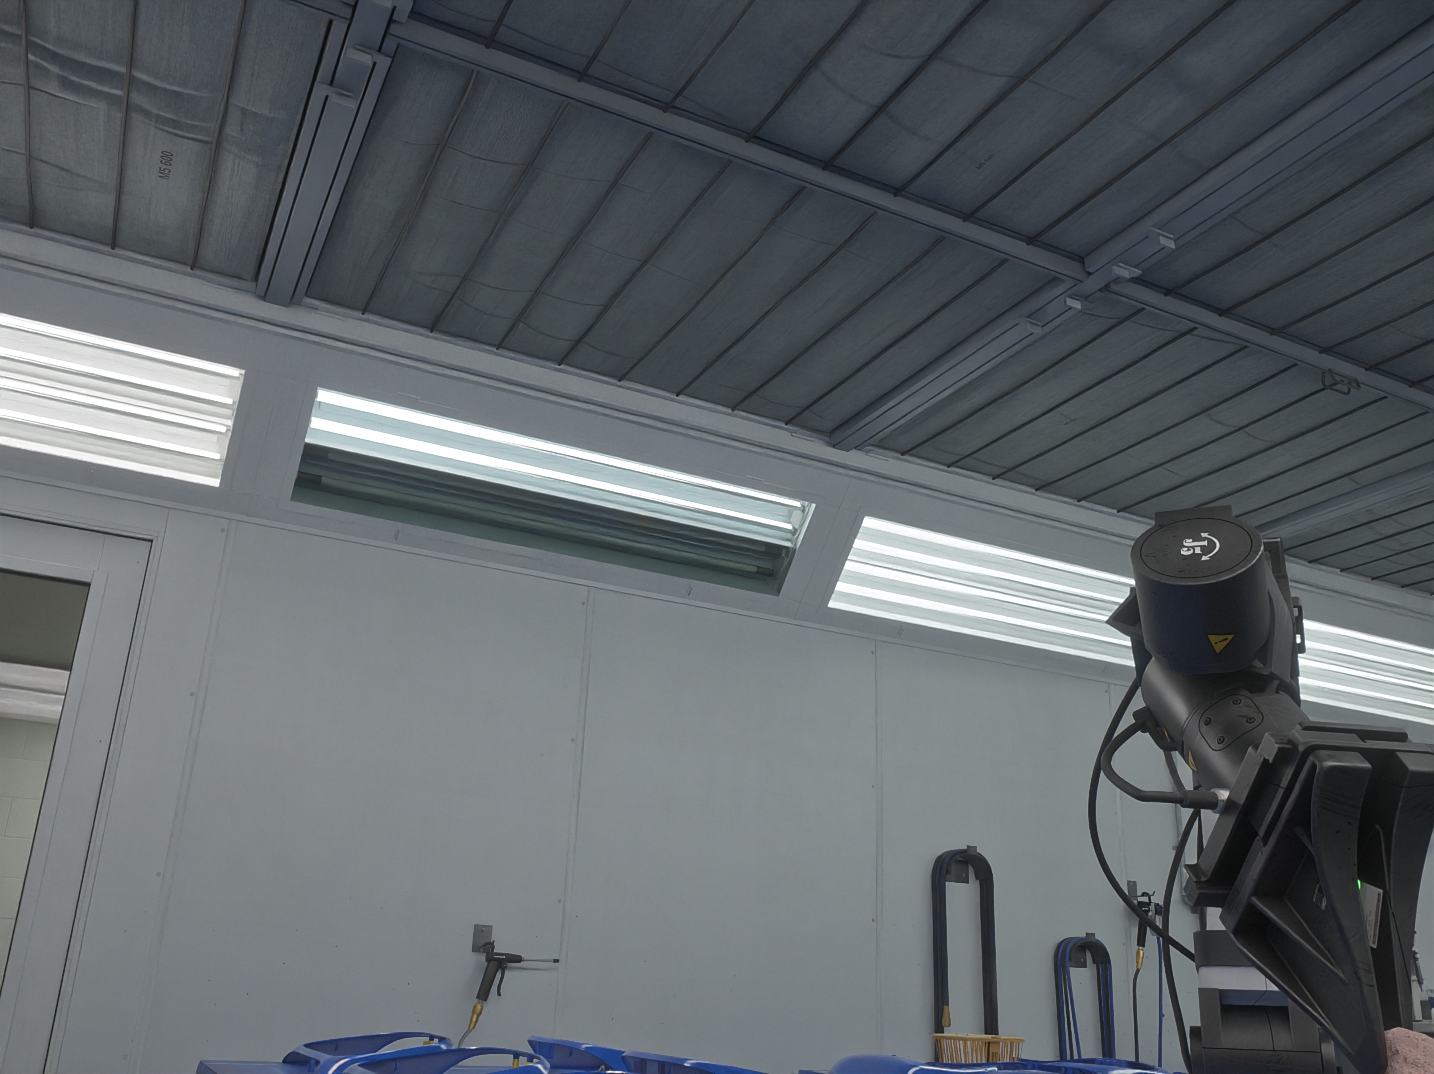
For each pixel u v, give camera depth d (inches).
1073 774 169.32
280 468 127.45
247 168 100.78
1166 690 23.43
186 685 121.28
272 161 100.05
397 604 133.38
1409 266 106.59
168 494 125.04
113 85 92.03
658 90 90.79
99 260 113.55
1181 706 22.89
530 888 130.81
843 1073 100.31
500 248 110.85
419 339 126.02
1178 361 125.18
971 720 164.07
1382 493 152.05
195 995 113.67
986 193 100.65
